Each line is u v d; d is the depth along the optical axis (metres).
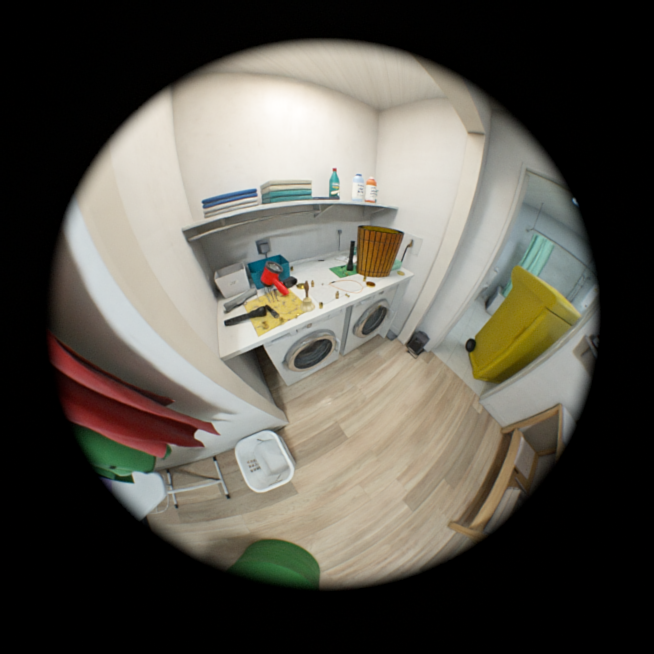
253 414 0.576
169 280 0.314
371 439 0.945
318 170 0.844
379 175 1.033
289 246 1.163
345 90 0.367
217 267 0.927
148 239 0.215
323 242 1.312
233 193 0.518
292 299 0.817
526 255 1.083
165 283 0.289
